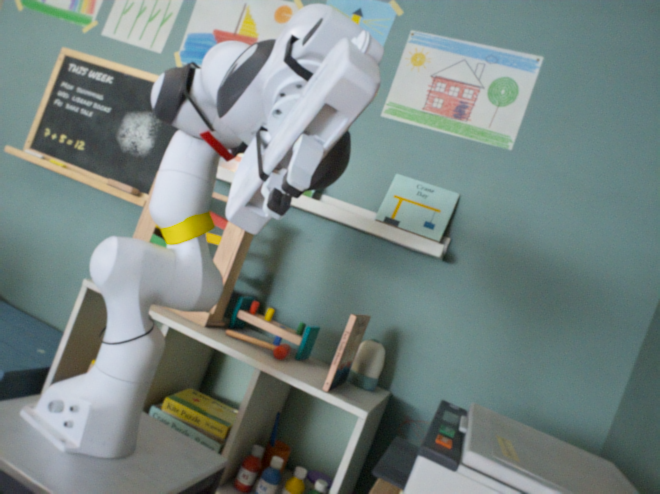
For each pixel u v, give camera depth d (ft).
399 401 5.276
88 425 3.094
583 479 2.520
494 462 2.249
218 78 2.607
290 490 4.498
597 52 5.108
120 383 3.159
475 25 5.477
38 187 6.868
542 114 5.191
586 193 4.998
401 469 2.809
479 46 5.436
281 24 6.113
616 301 4.824
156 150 6.375
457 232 5.298
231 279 5.154
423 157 5.480
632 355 4.739
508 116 5.275
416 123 5.530
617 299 4.824
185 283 3.249
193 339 5.284
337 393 4.408
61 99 6.877
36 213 6.830
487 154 5.299
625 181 4.914
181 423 4.767
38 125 6.923
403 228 5.232
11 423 3.122
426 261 5.353
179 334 4.998
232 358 5.740
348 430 5.299
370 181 5.612
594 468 2.860
